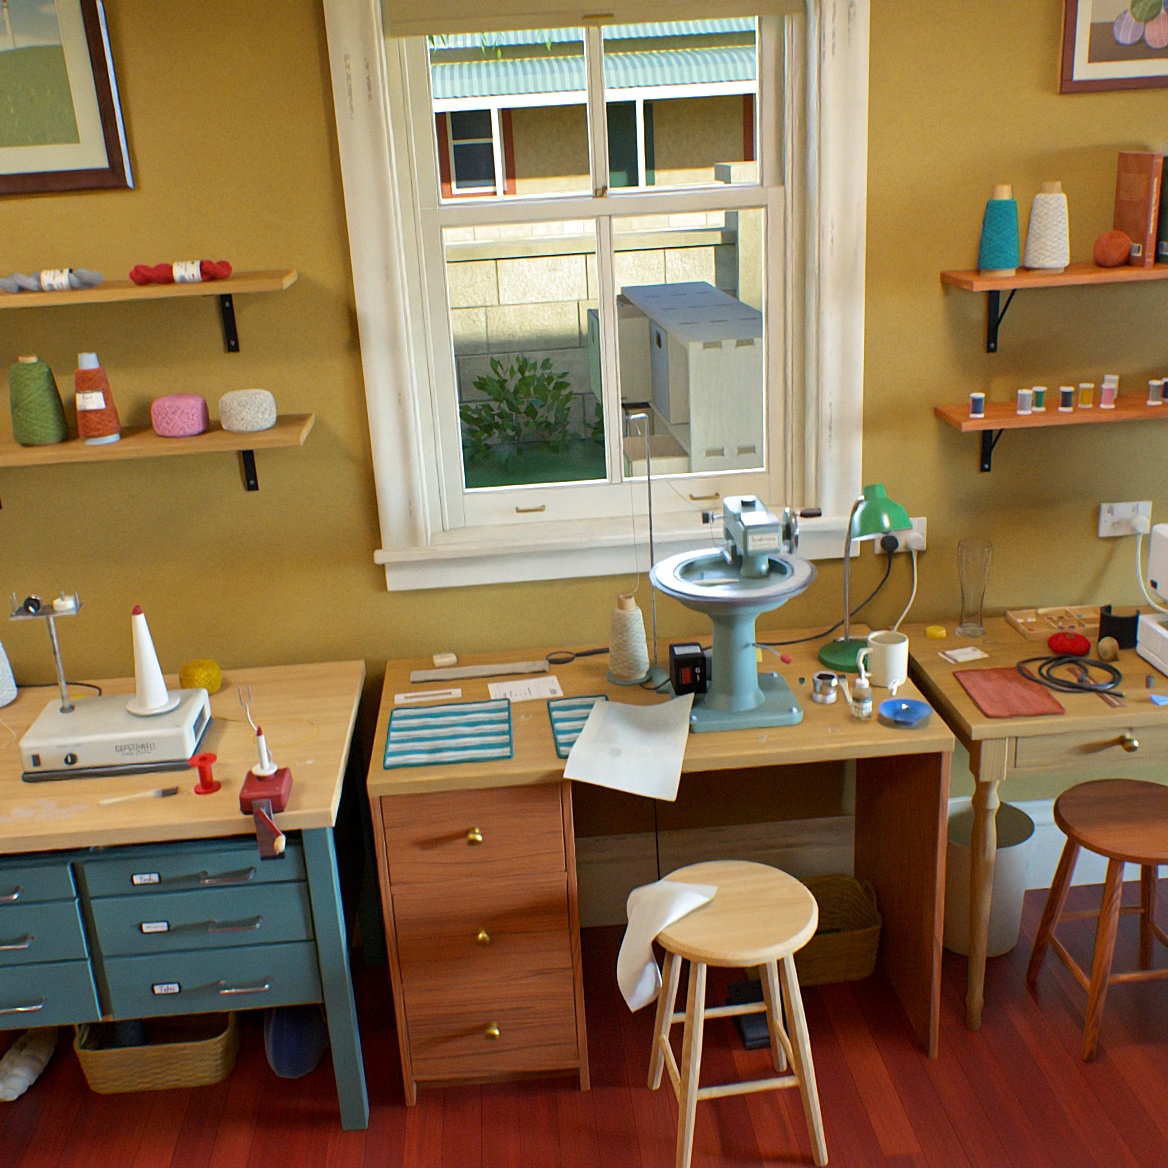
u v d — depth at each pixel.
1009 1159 2.453
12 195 2.607
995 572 3.024
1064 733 2.569
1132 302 2.838
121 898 2.428
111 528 2.861
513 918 2.550
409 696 2.776
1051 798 3.228
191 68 2.571
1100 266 2.712
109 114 2.566
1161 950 3.024
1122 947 3.043
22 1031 2.984
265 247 2.689
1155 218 2.614
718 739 2.499
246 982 2.502
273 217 2.671
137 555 2.884
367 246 2.686
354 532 2.898
